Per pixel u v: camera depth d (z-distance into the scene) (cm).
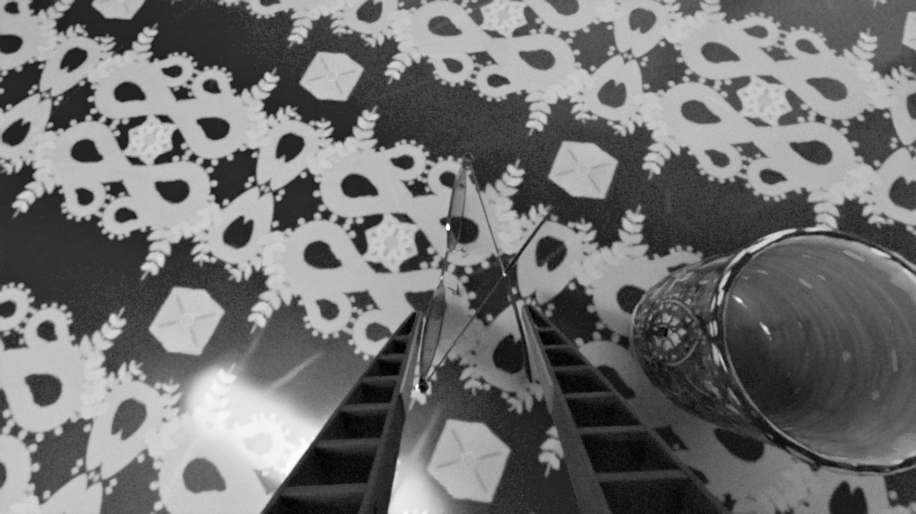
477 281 21.7
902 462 11.2
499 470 19.3
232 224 23.1
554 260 21.8
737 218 22.1
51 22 27.4
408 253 22.2
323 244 22.6
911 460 11.2
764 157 22.9
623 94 24.3
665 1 25.9
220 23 26.8
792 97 23.8
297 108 24.9
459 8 26.4
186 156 24.3
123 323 21.8
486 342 20.9
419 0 26.7
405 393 13.4
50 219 23.6
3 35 27.2
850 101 23.6
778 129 23.3
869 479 18.6
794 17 25.3
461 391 20.3
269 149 24.2
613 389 12.0
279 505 9.1
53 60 26.5
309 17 26.7
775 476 18.8
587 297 21.3
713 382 12.8
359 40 26.0
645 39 25.2
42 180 24.3
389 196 23.2
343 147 24.1
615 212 22.4
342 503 9.3
